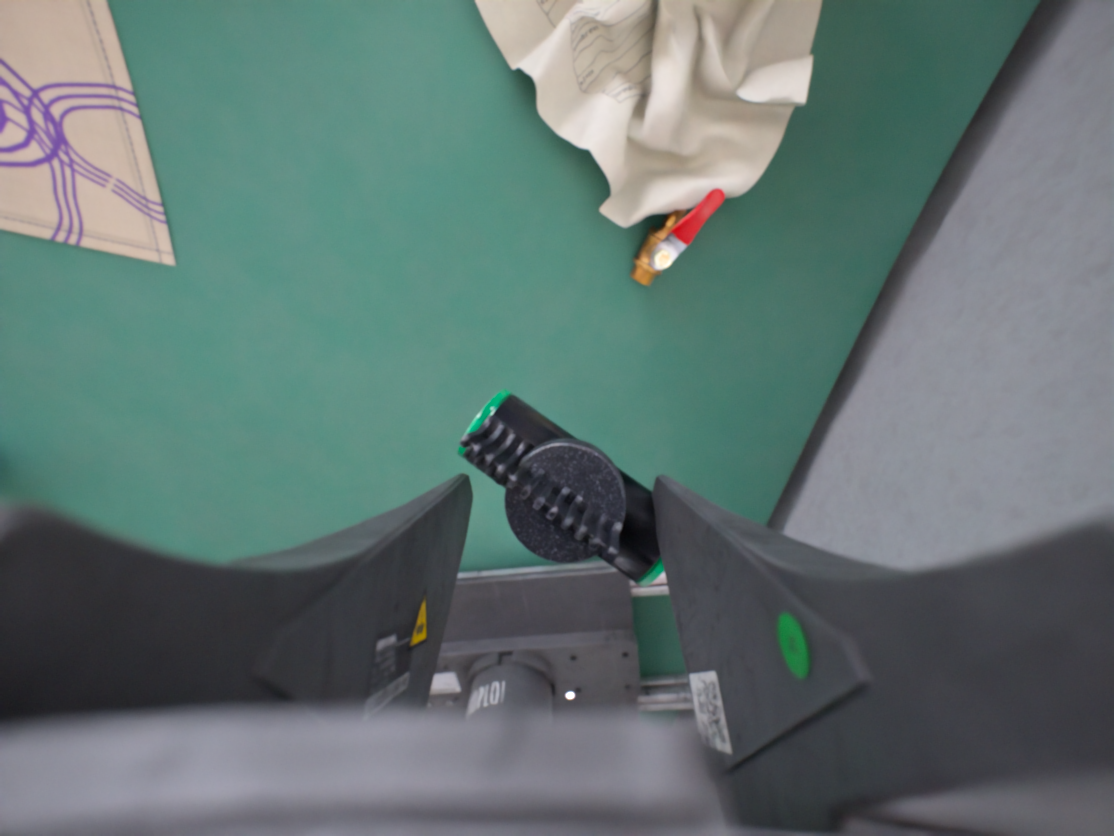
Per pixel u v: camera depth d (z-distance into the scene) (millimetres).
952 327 246
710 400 302
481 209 251
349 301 274
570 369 293
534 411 151
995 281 229
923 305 266
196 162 243
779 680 68
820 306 274
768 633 70
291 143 238
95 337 286
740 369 292
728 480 332
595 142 206
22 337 287
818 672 58
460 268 265
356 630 71
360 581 72
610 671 374
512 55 219
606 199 248
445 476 331
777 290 270
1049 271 208
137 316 280
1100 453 182
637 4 194
